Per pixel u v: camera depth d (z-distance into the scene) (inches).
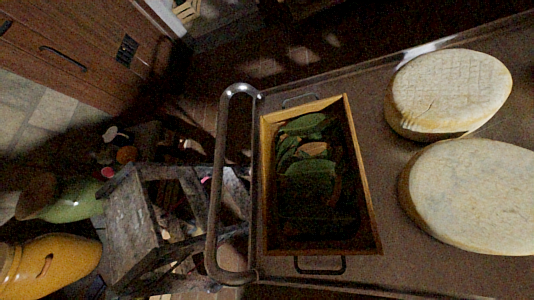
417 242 12.77
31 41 48.25
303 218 14.94
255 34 79.38
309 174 15.84
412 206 11.35
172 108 80.60
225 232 31.91
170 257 25.98
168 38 81.47
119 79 63.32
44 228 49.69
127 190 30.99
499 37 15.14
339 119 17.34
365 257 13.50
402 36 54.68
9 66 45.26
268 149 18.38
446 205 10.72
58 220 43.56
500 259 11.36
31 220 48.11
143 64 70.69
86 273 45.35
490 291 11.13
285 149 17.93
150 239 25.93
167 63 79.76
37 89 52.29
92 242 46.80
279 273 15.21
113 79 61.81
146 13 73.75
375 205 14.31
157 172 35.49
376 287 12.65
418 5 56.07
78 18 55.96
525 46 14.38
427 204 11.01
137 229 27.39
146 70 71.54
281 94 21.10
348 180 15.06
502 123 13.30
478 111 11.06
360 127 16.67
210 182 62.76
